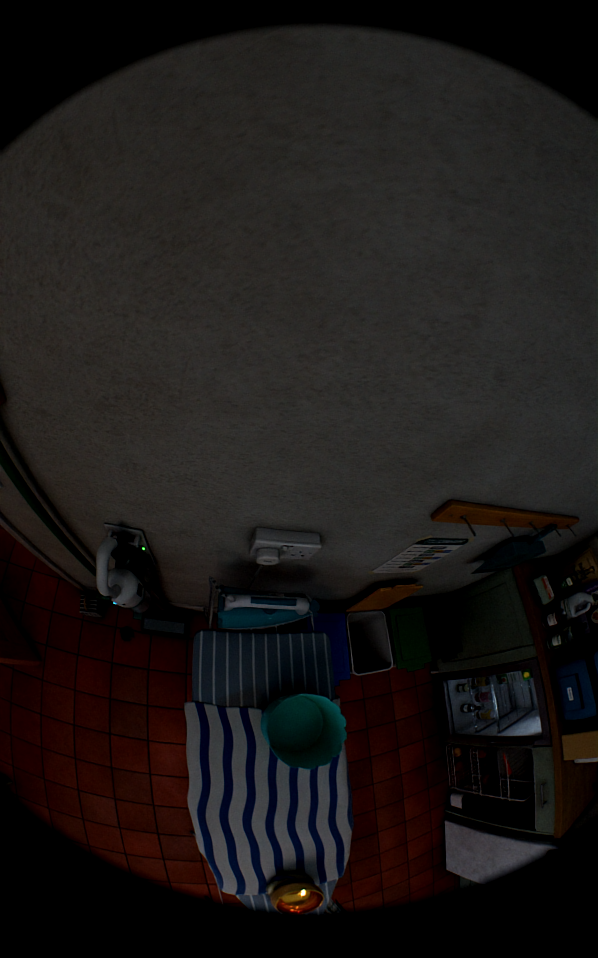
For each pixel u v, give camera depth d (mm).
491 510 593
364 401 339
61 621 968
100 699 826
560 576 1208
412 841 634
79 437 333
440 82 62
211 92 70
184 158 115
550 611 1050
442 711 1314
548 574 1223
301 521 575
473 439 410
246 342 264
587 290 200
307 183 148
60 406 283
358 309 245
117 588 504
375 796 878
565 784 399
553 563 1305
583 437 425
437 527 671
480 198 148
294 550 608
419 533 687
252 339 262
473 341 273
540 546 843
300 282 220
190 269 196
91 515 513
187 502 490
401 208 166
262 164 132
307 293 229
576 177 99
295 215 170
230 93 75
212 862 179
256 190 149
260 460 413
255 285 218
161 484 440
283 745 477
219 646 603
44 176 77
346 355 287
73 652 906
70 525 549
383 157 129
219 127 99
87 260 161
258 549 587
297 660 647
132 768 653
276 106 90
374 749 1099
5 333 181
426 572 1028
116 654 1014
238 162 127
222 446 382
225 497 484
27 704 588
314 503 522
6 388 236
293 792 393
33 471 377
